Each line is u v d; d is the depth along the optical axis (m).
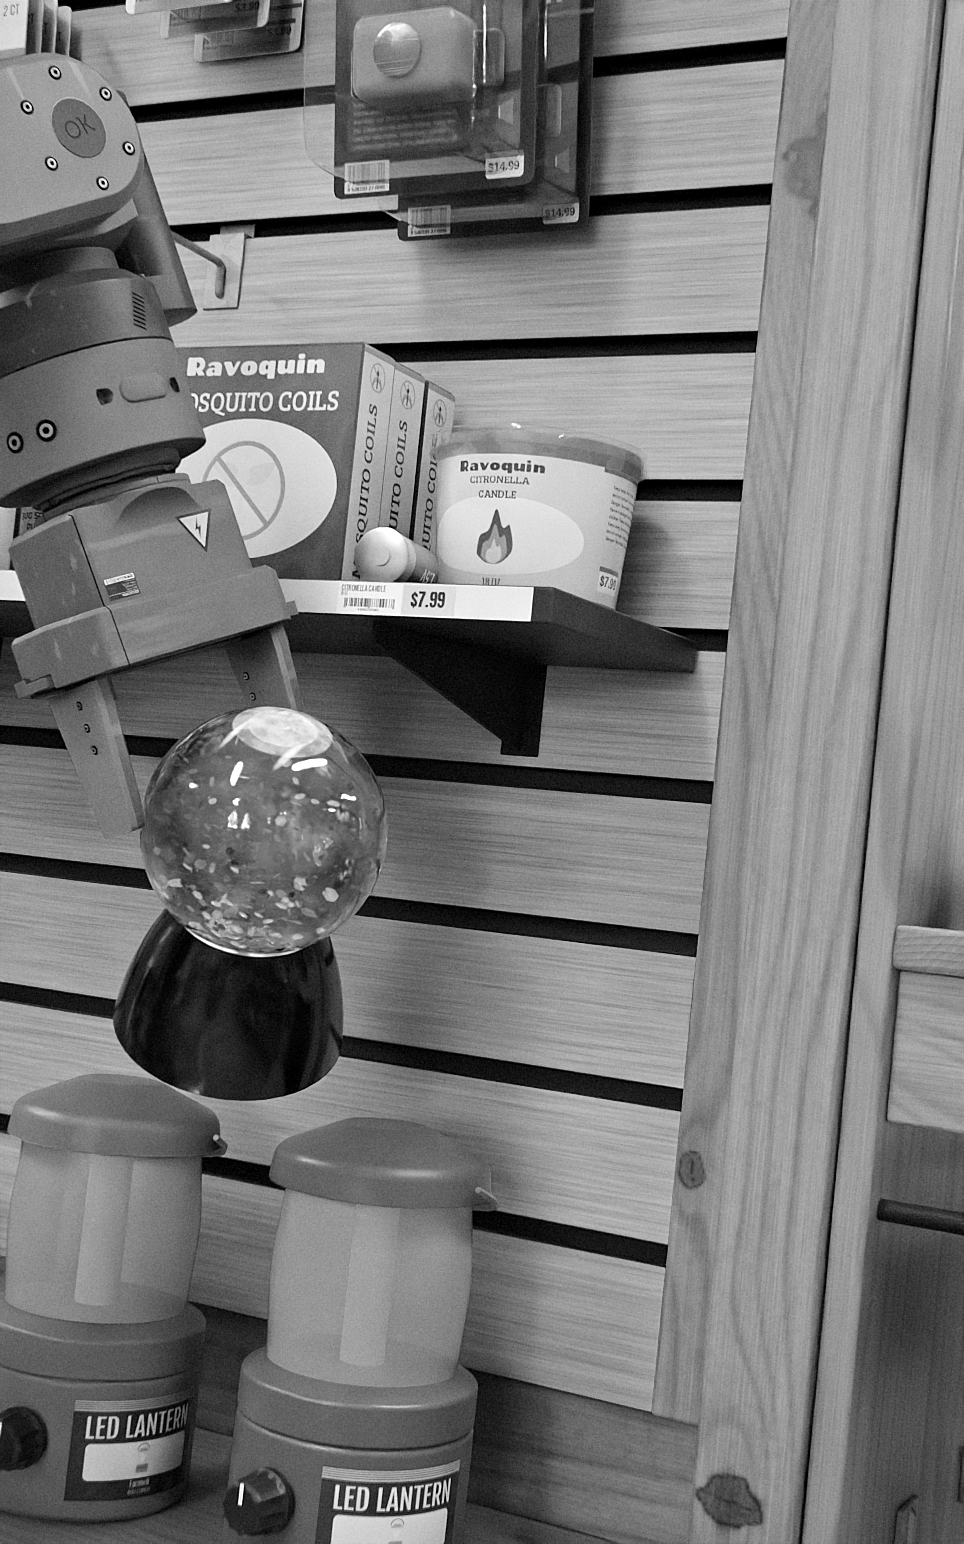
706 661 0.969
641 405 0.999
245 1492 0.839
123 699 1.130
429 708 1.038
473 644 0.934
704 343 1.002
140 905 1.110
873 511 0.887
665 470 0.990
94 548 0.744
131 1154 0.919
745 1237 0.880
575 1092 0.981
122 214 0.771
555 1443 0.986
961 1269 1.043
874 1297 0.886
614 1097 0.983
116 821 0.756
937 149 0.901
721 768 0.954
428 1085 1.016
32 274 0.747
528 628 0.842
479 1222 1.009
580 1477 0.978
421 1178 0.864
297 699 0.814
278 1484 0.848
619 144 1.020
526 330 1.034
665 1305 0.940
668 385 0.994
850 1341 0.864
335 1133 0.892
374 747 1.051
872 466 0.889
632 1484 0.965
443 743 1.032
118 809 0.752
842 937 0.874
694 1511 0.878
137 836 1.116
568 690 1.002
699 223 0.995
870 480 0.889
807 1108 0.873
